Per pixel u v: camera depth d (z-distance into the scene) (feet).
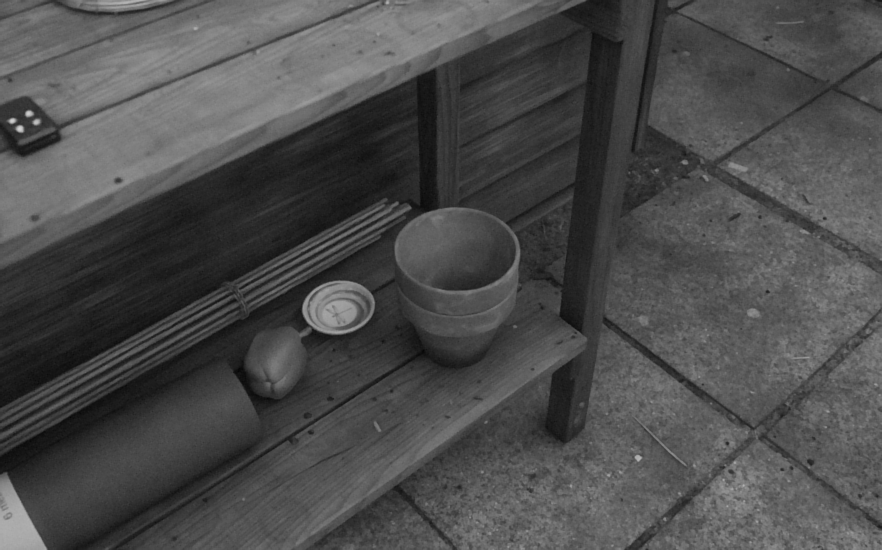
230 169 3.920
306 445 3.459
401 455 3.429
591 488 4.305
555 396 4.349
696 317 5.113
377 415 3.568
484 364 3.758
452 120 4.148
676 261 5.455
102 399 3.629
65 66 2.252
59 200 1.857
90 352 3.950
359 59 2.257
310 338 3.869
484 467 4.393
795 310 5.146
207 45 2.318
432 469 4.385
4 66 2.257
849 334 5.004
